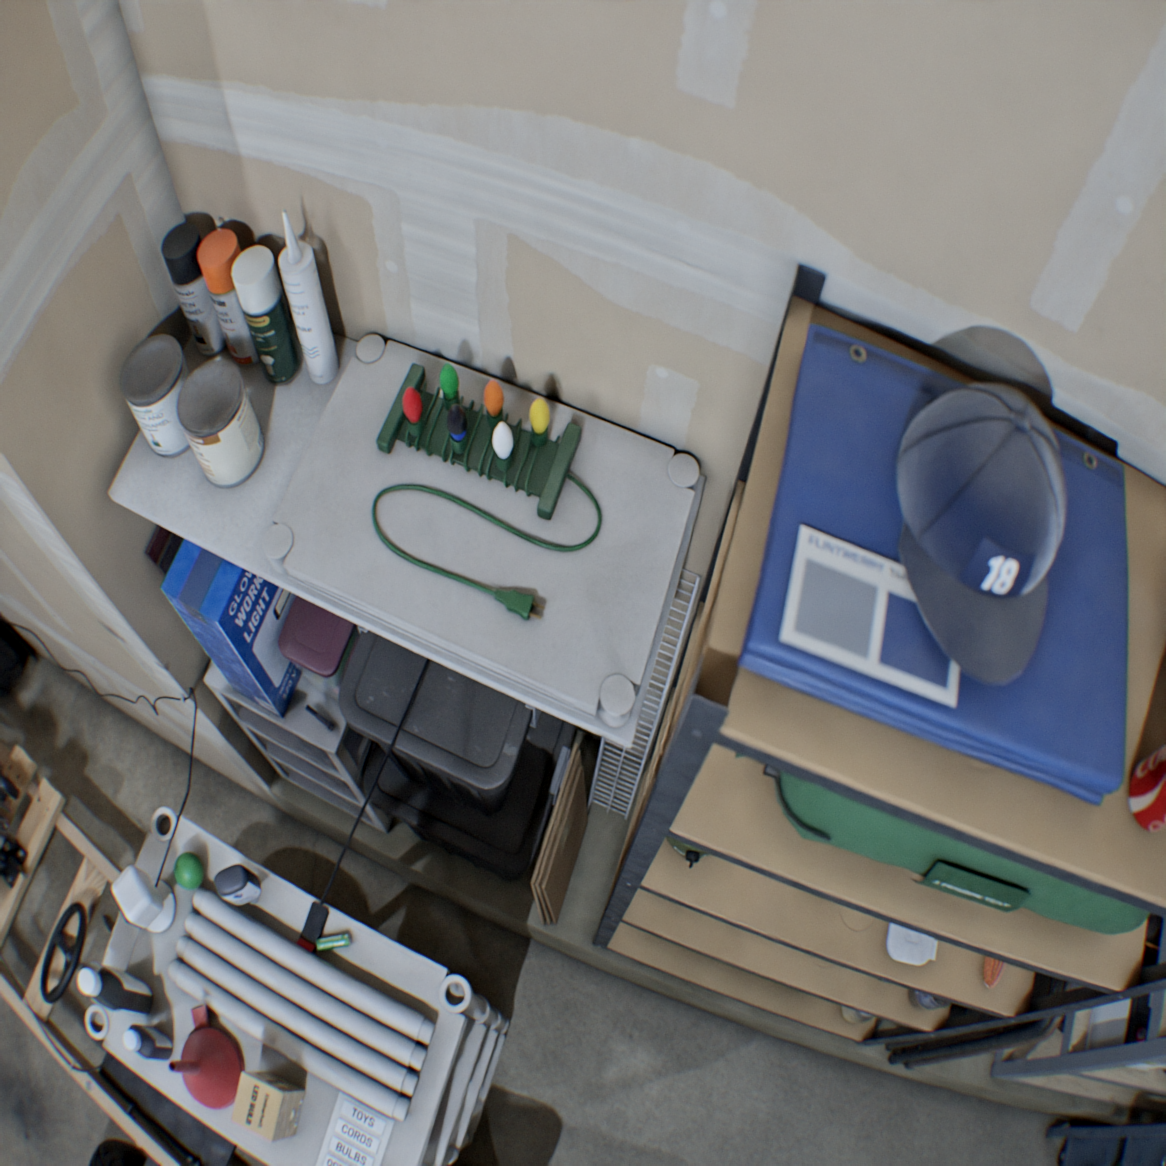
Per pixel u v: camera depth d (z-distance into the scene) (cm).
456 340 123.4
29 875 199.4
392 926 237.7
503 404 124.0
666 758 86.5
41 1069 207.9
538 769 183.9
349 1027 106.5
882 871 102.6
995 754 71.8
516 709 146.2
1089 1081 192.7
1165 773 66.1
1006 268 78.0
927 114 69.4
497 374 126.1
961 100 66.6
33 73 78.8
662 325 105.8
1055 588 75.8
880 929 132.6
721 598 78.7
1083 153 64.1
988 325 84.6
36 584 156.5
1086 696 71.8
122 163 102.5
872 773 73.2
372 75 89.6
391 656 149.0
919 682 71.0
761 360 103.7
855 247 85.0
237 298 118.1
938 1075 200.3
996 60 61.9
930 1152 216.9
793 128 77.0
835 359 84.2
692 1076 226.0
